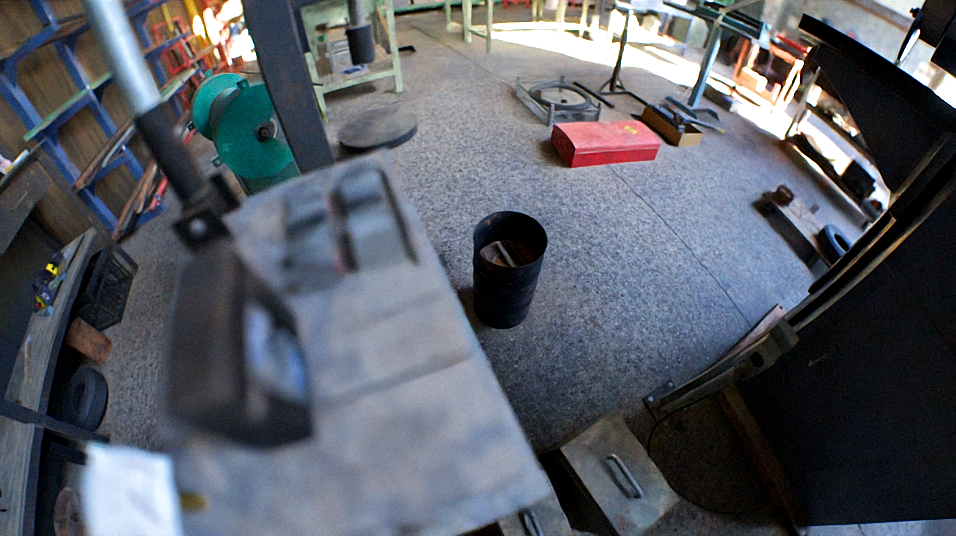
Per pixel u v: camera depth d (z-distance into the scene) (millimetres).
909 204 261
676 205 1471
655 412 874
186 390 102
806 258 1264
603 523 557
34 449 313
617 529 511
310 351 226
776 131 2348
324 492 164
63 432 461
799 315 640
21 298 541
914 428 221
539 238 911
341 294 257
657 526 659
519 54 2888
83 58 890
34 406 375
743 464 724
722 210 1467
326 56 2492
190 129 706
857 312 396
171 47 2012
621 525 515
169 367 107
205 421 108
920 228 223
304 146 493
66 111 698
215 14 3281
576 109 1815
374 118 611
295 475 169
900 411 265
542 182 1545
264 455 175
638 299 1140
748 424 757
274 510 152
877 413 327
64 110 669
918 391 227
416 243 279
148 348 969
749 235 1358
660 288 1168
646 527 503
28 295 587
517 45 3128
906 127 253
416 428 195
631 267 1231
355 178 312
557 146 1700
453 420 198
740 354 535
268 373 159
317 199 308
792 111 3043
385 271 271
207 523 135
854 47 267
